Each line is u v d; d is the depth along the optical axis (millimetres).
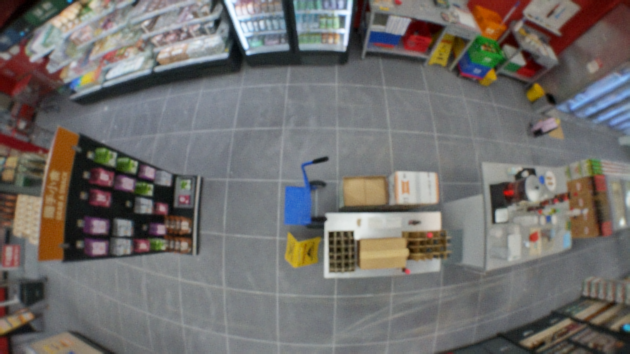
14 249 1558
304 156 2470
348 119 2556
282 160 2464
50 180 740
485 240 1424
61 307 1970
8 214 890
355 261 1588
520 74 2532
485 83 2630
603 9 999
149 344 1968
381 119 2555
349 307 2131
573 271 2035
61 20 1213
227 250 2266
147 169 1594
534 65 2465
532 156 2454
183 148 2517
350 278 2199
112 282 2137
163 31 1935
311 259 2029
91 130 2647
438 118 2561
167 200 2134
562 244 1350
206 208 2362
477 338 1962
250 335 2061
